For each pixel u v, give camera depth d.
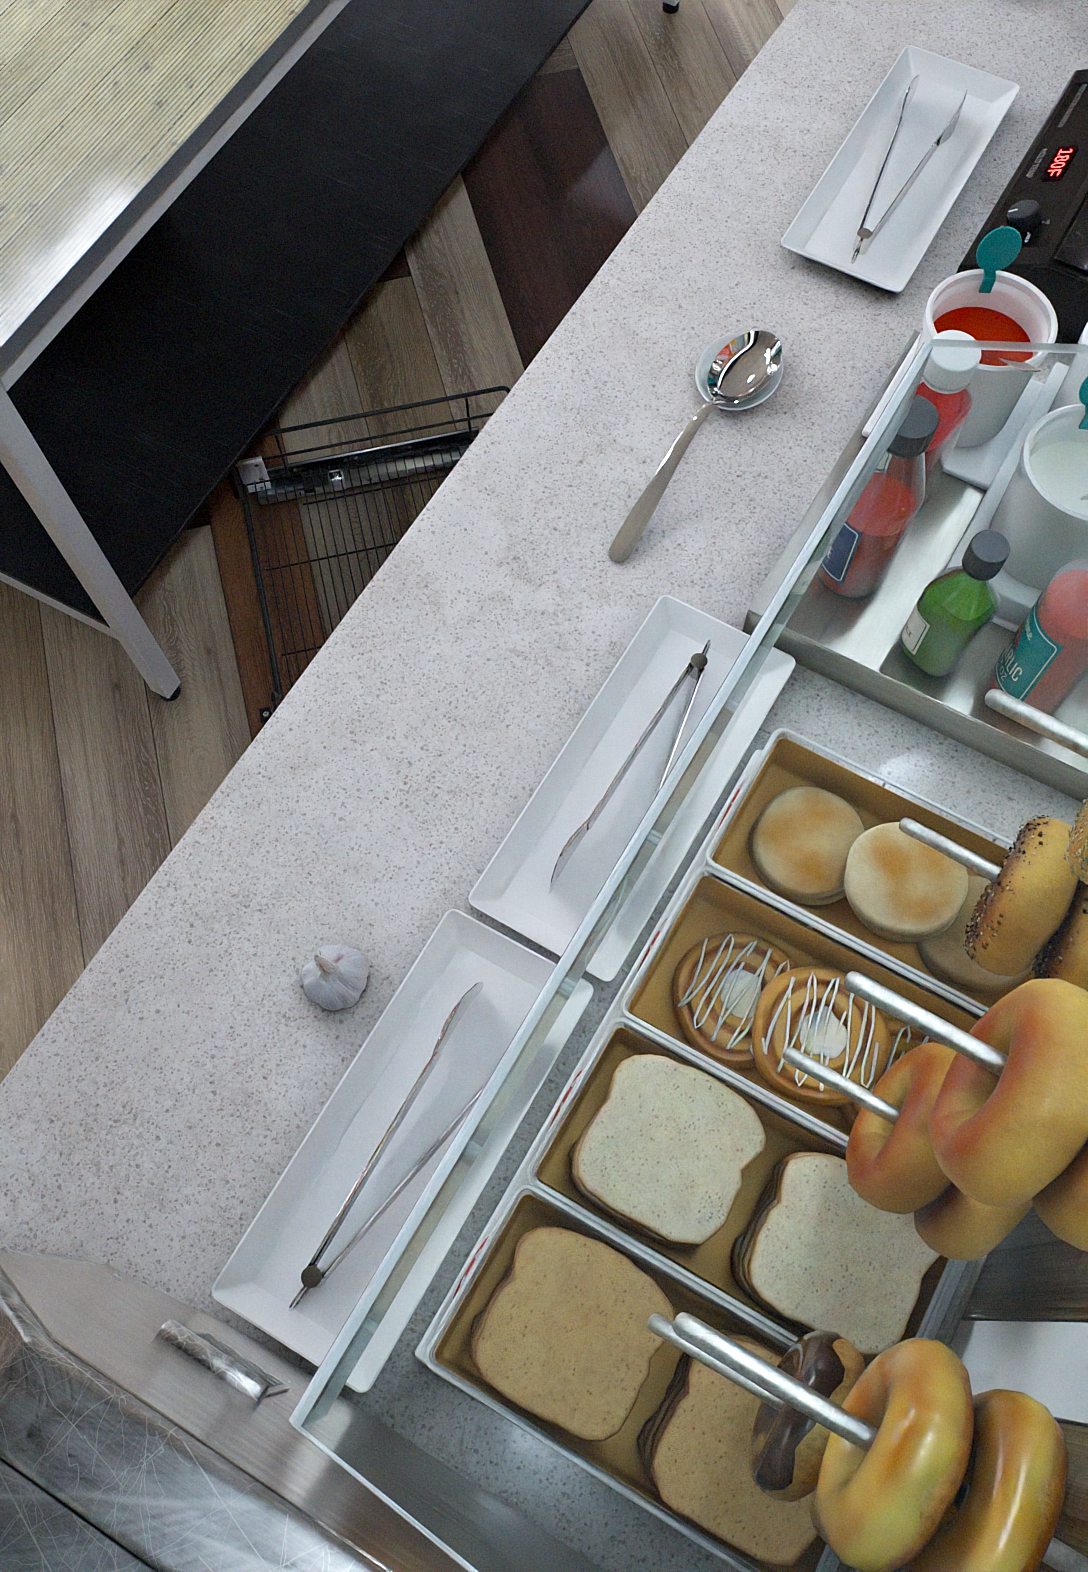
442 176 2.183
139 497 1.928
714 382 1.202
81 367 2.024
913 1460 0.471
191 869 1.027
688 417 1.201
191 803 1.982
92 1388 0.532
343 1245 0.911
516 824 1.020
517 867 1.020
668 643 1.100
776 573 1.082
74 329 2.053
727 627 1.090
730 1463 0.754
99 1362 0.556
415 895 1.019
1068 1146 0.521
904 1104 0.707
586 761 1.057
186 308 2.070
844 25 1.408
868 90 1.369
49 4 1.552
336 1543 0.514
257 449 2.242
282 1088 0.960
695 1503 0.747
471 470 1.178
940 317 1.085
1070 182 1.214
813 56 1.389
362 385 2.297
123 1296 0.732
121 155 1.455
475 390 2.292
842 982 0.902
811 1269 0.797
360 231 2.134
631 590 1.128
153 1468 0.521
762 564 1.138
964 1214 0.683
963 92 1.359
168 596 2.126
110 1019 0.980
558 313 2.361
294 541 2.122
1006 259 1.044
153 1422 0.528
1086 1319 0.638
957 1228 0.687
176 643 2.092
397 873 1.026
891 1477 0.472
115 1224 0.922
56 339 2.046
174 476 1.943
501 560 1.140
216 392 2.004
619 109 2.565
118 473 1.945
